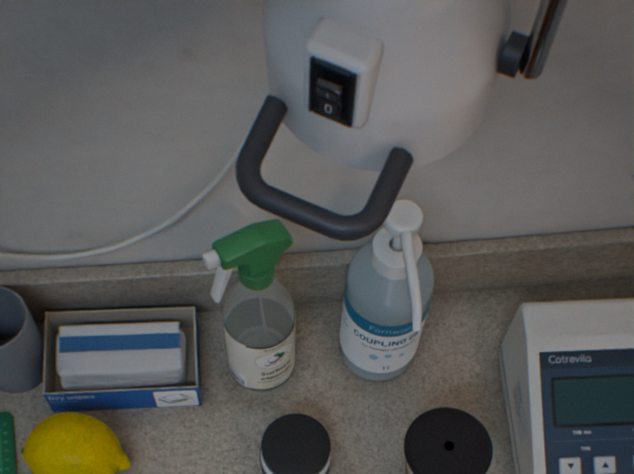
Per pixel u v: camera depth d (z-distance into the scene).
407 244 0.718
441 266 0.921
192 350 0.931
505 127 0.768
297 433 0.840
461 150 0.788
